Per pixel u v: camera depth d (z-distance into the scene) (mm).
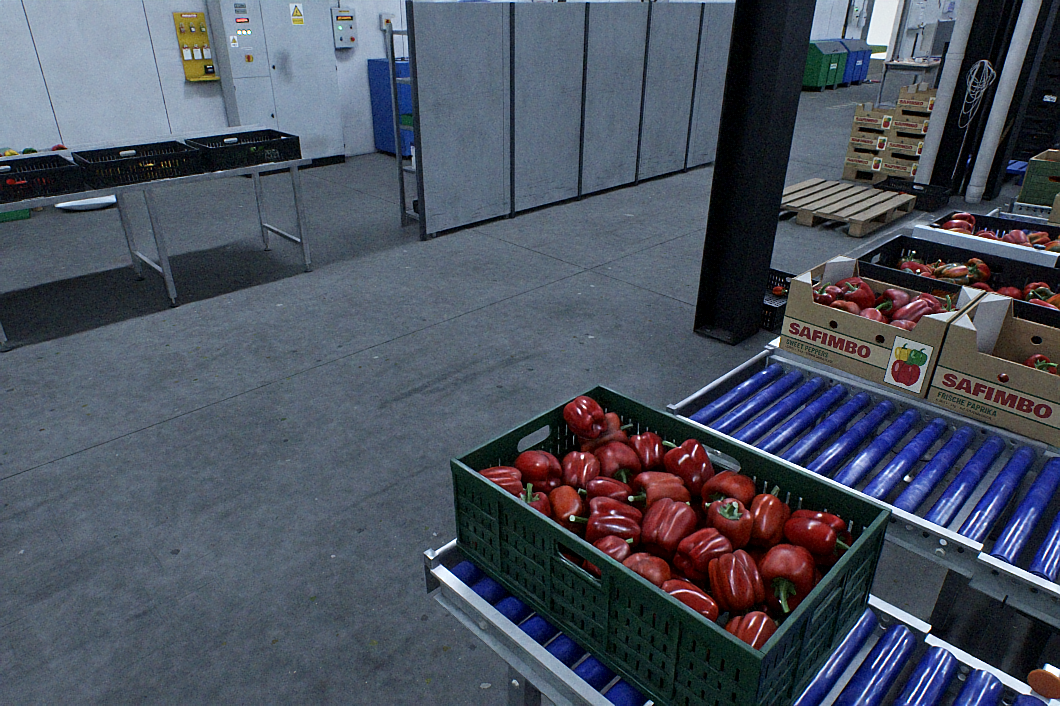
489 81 5647
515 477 1238
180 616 2262
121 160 3996
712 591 1042
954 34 6481
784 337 2007
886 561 2511
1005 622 1919
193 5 6937
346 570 2449
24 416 3315
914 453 1603
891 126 7280
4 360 3815
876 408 1783
